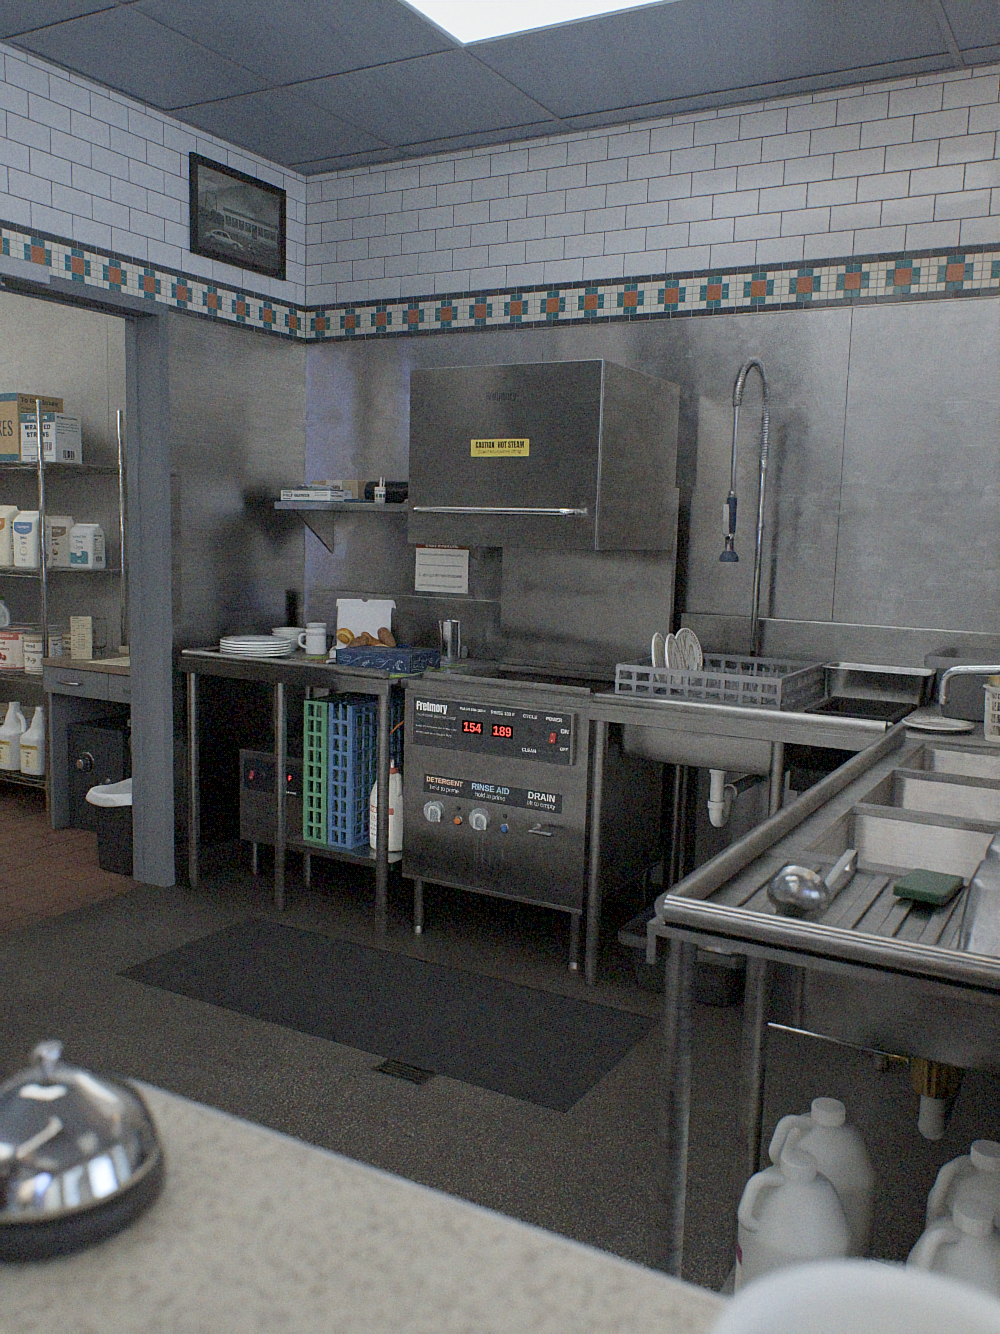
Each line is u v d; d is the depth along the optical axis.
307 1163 0.463
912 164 3.400
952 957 1.272
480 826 3.554
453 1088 2.738
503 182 4.076
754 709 3.022
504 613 4.142
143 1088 0.522
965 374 3.386
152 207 3.843
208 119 3.902
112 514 5.229
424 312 4.294
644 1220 2.234
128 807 4.258
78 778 4.901
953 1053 1.691
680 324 3.804
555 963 3.545
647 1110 2.659
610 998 3.291
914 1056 1.720
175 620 4.097
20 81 3.369
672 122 3.751
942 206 3.371
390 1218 0.428
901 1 2.907
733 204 3.677
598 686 3.902
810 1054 2.970
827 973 1.773
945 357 3.408
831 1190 1.505
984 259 3.330
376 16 3.075
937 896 1.529
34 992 3.222
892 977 1.302
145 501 4.023
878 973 1.309
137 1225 0.420
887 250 3.459
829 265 3.550
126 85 3.617
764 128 3.604
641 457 3.495
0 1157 0.398
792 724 2.970
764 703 3.251
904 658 3.505
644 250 3.841
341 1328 0.369
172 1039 2.955
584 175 3.921
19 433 4.943
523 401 3.332
